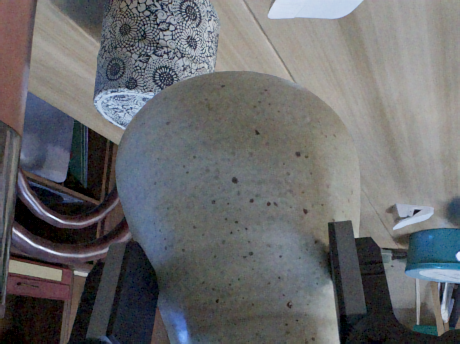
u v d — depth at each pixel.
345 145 0.154
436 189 0.615
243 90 0.136
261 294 0.132
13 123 0.184
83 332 0.119
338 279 0.116
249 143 0.133
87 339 0.113
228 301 0.132
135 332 0.126
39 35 0.363
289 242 0.135
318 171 0.142
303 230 0.137
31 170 0.812
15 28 0.179
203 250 0.134
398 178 0.590
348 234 0.125
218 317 0.133
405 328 0.111
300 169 0.138
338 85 0.388
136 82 0.282
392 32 0.315
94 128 0.535
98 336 0.112
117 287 0.121
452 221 0.759
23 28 0.183
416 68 0.353
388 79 0.371
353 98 0.406
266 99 0.137
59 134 0.839
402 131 0.459
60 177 0.858
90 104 0.474
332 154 0.147
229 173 0.132
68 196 1.898
